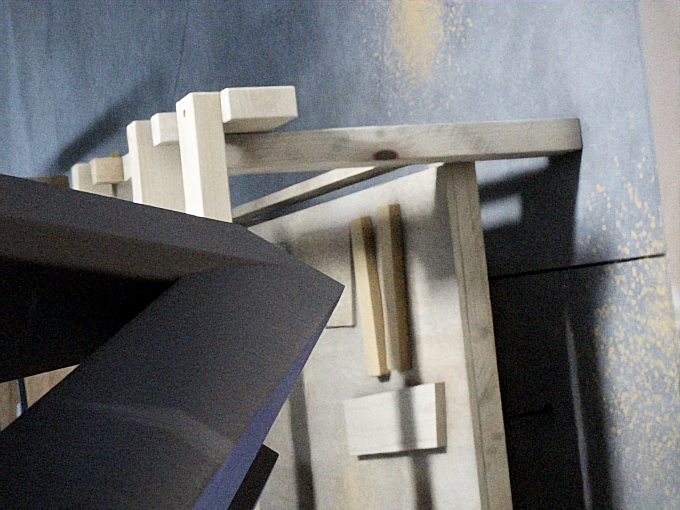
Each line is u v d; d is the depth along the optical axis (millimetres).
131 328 75
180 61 3598
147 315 78
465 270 1845
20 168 6056
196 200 1595
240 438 61
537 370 1993
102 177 2059
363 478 2189
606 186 1794
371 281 2071
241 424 62
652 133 421
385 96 2417
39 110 5530
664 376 1704
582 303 1867
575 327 1888
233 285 88
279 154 1699
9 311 79
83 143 4792
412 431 1963
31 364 83
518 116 1992
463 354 1835
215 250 93
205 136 1588
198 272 90
